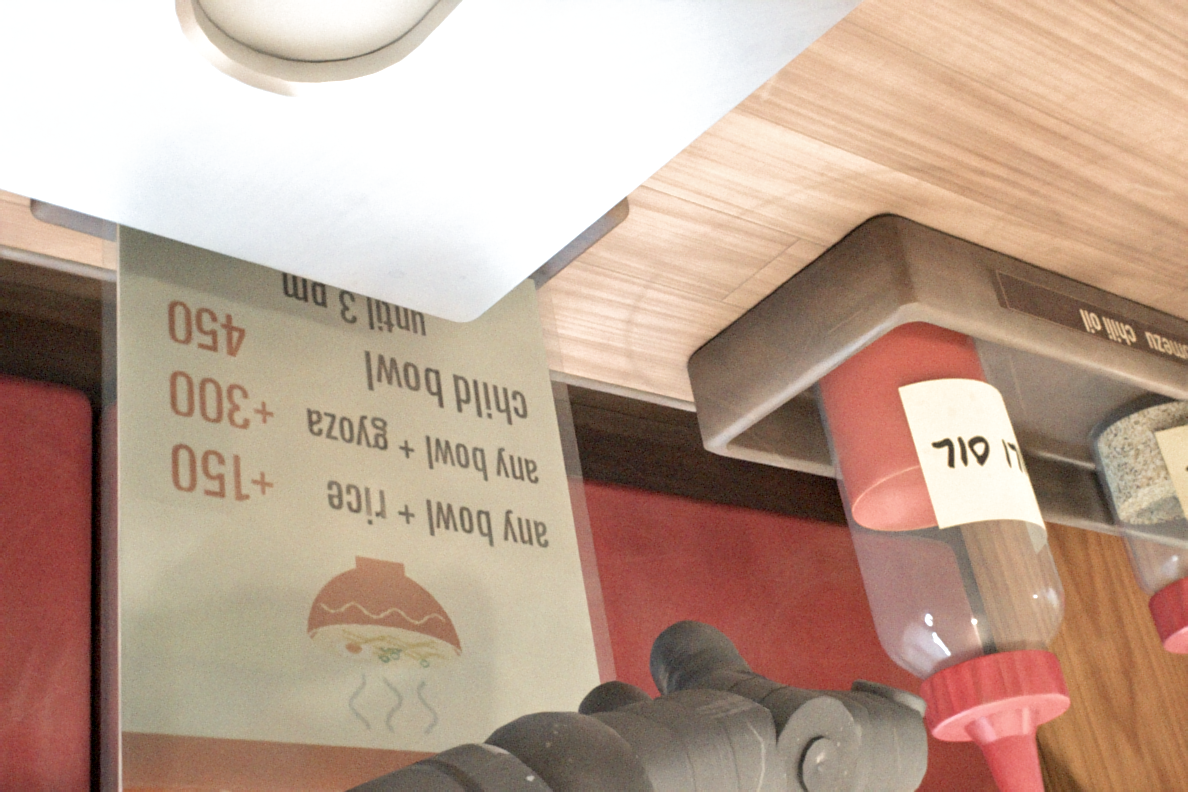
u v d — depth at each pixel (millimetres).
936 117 343
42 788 646
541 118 215
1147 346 424
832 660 998
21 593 682
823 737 150
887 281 365
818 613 1013
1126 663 1106
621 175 230
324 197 223
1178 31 330
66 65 190
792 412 437
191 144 208
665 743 137
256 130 207
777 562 1013
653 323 405
